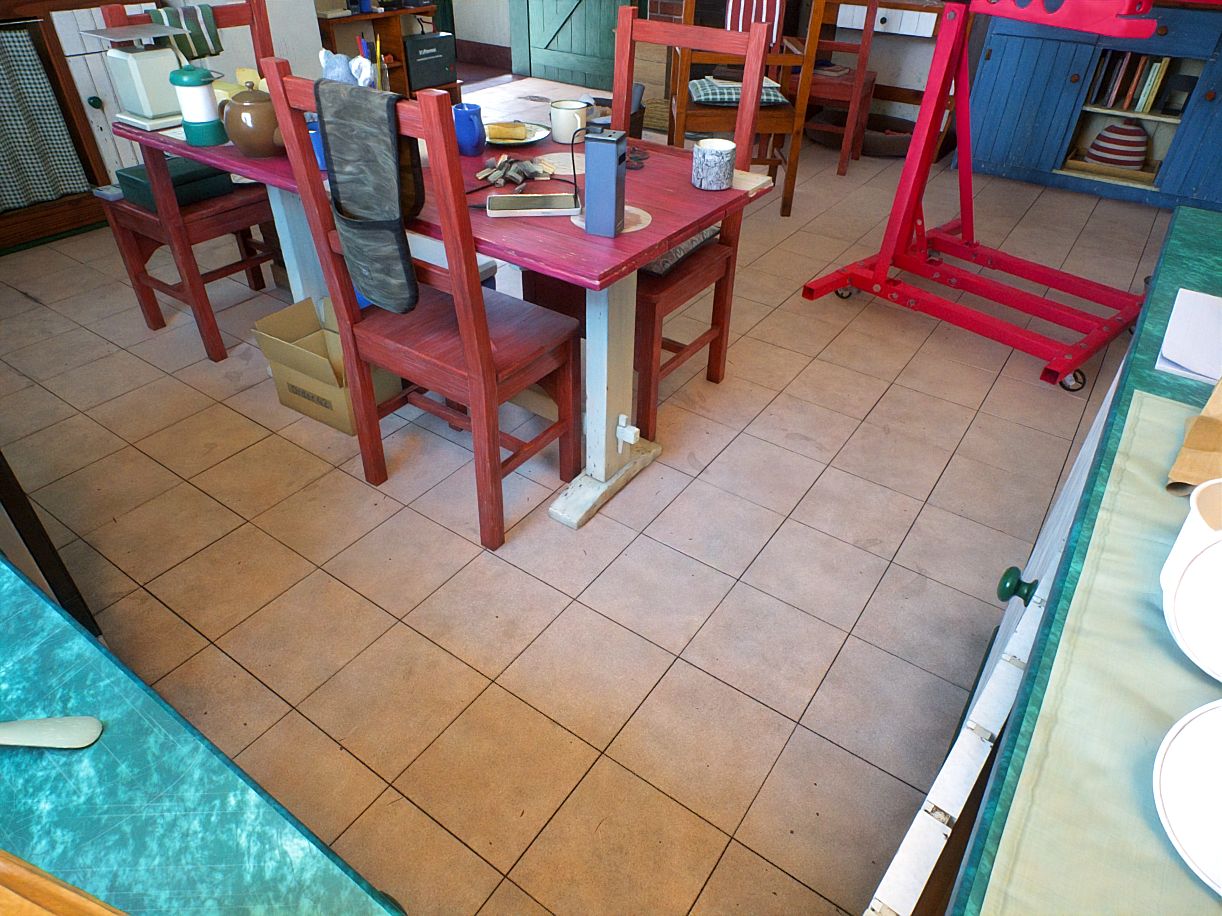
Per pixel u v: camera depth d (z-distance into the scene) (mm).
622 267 1303
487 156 1762
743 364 2498
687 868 1222
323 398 2113
